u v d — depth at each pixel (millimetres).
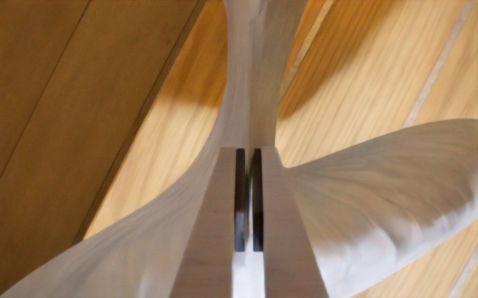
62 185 1456
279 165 194
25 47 1444
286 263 151
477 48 648
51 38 1443
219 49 648
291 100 650
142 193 653
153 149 652
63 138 1452
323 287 144
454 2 646
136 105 1449
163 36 1444
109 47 1444
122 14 1442
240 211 175
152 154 652
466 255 656
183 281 146
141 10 1441
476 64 649
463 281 656
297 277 147
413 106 649
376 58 648
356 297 657
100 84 1447
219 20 647
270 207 173
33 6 1441
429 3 646
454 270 657
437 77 649
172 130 651
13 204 1457
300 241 159
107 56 1445
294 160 652
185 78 649
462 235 655
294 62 648
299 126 651
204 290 143
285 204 174
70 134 1451
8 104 1449
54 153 1453
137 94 1448
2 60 1445
